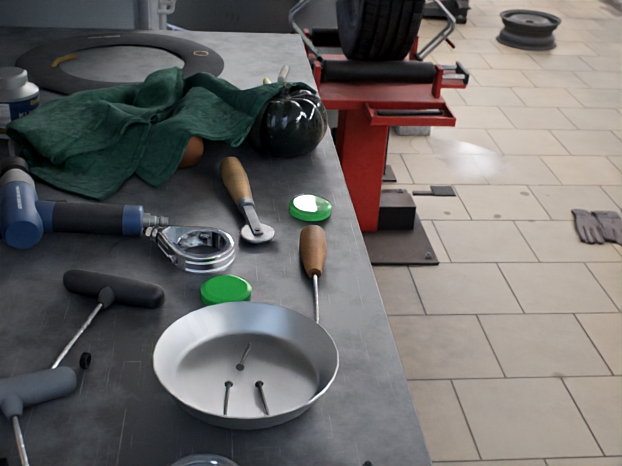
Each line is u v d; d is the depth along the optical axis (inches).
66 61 54.14
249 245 34.50
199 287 31.50
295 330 27.63
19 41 57.36
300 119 40.57
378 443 24.65
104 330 28.78
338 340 29.03
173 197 37.94
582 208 116.49
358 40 86.13
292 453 24.08
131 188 38.50
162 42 58.17
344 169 100.83
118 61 54.74
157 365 24.99
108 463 23.34
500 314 92.00
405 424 25.44
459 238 106.79
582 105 154.76
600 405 79.24
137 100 45.11
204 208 37.17
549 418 77.19
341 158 100.23
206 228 33.87
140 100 45.09
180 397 24.97
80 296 30.52
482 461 71.79
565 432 75.63
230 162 39.14
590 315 92.78
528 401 79.16
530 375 82.69
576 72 172.74
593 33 201.60
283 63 56.35
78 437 24.17
